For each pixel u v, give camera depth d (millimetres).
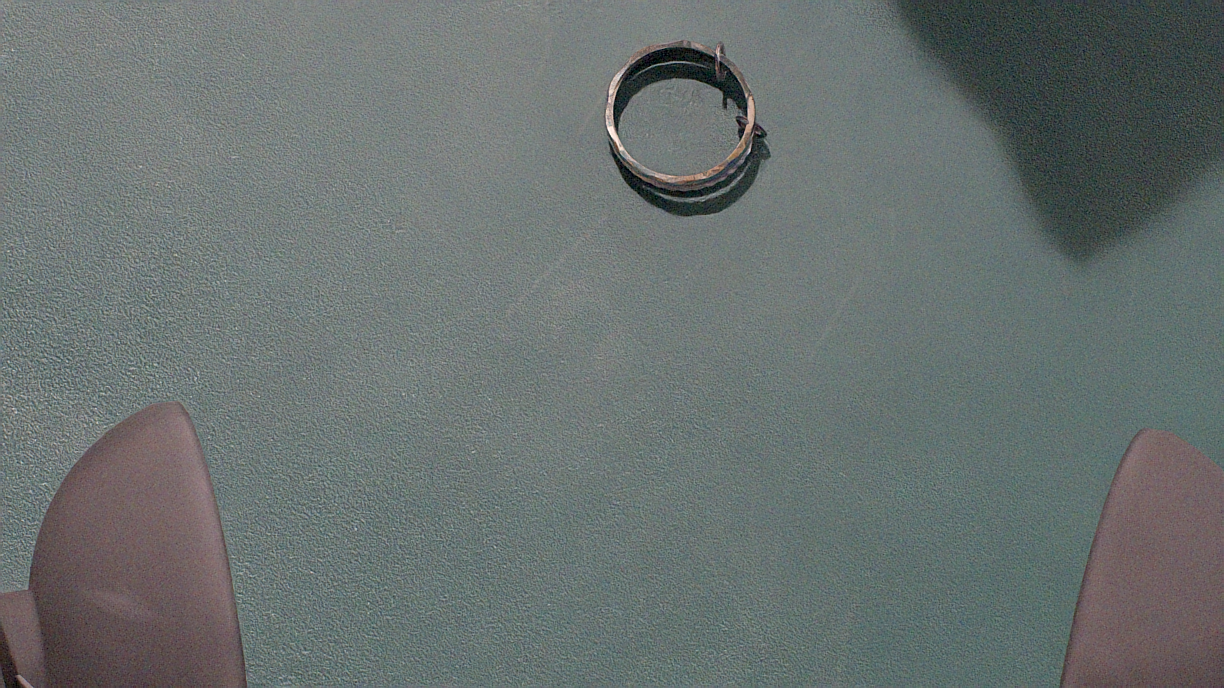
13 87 320
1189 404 327
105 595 189
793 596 316
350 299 319
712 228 326
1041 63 336
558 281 322
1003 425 324
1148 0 340
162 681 186
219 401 314
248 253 319
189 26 325
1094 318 328
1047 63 336
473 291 320
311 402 315
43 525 201
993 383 325
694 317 323
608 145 327
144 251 317
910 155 331
